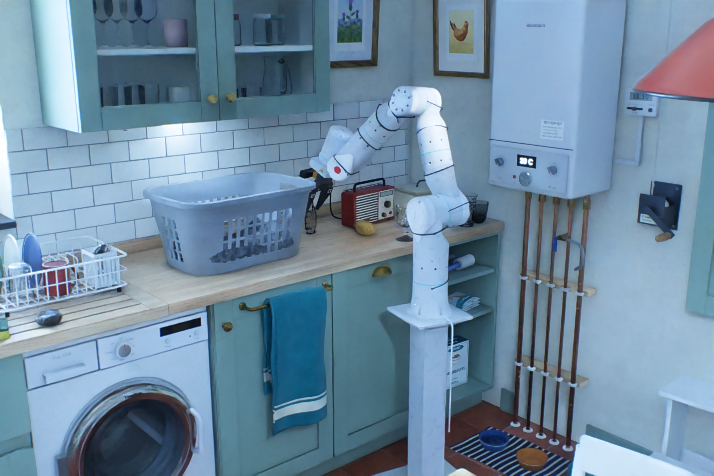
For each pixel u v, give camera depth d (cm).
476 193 359.8
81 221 284.0
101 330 231.3
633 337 310.8
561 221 327.1
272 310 264.1
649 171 293.2
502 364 366.2
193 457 269.1
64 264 244.3
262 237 280.7
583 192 293.4
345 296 295.7
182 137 303.6
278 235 285.6
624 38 291.4
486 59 341.4
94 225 287.5
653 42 283.2
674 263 292.1
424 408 285.5
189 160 307.6
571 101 281.1
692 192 282.0
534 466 316.4
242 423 276.7
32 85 264.5
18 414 222.1
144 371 249.8
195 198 296.1
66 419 235.7
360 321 304.7
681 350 296.1
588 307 324.4
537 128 294.2
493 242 351.7
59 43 245.3
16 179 266.2
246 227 274.1
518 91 297.8
